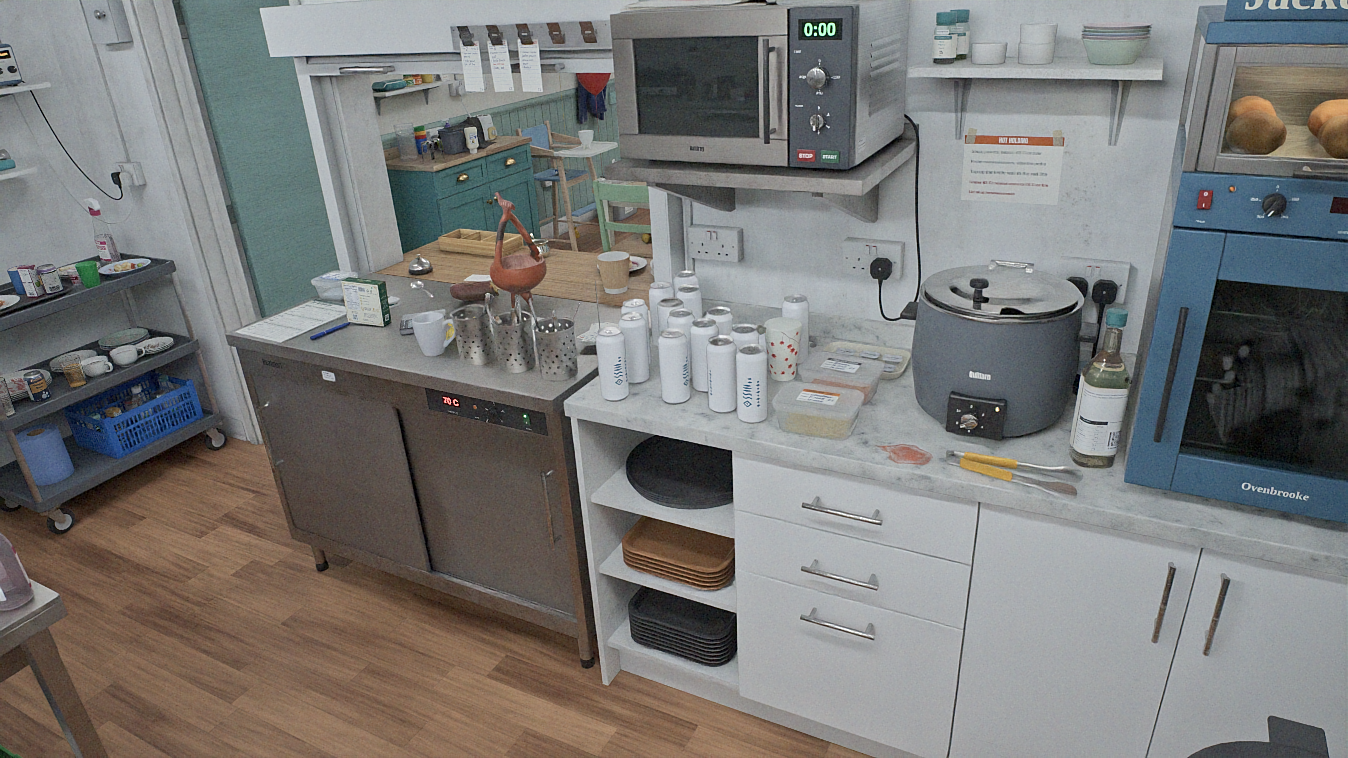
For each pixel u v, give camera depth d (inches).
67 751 89.65
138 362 136.02
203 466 144.46
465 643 102.22
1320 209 48.50
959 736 74.73
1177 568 59.58
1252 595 57.84
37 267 123.08
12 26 127.70
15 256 133.30
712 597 83.52
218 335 143.37
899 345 86.43
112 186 140.69
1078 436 63.86
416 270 116.48
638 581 86.92
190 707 94.78
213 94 131.91
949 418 67.57
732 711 90.65
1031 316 63.77
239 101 135.84
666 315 82.63
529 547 93.23
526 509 90.92
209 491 136.94
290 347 95.65
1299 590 56.23
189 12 126.40
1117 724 66.85
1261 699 60.48
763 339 84.28
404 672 98.32
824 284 88.42
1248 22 46.66
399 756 87.43
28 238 134.57
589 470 84.18
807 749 85.64
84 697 96.78
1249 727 61.75
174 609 110.47
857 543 71.49
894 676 75.40
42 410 121.21
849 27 60.51
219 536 125.22
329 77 108.17
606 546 89.63
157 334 146.32
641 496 84.56
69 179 138.63
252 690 96.77
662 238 91.25
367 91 112.96
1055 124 72.47
